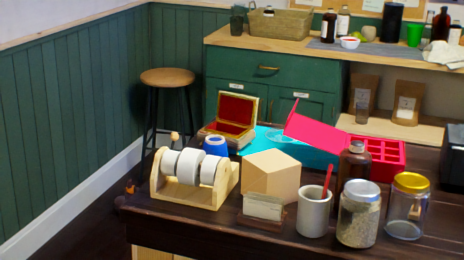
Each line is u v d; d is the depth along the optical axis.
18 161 2.416
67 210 2.835
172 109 3.574
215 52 2.858
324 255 1.118
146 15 3.351
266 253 1.165
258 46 2.757
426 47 2.591
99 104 2.989
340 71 2.694
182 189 1.321
